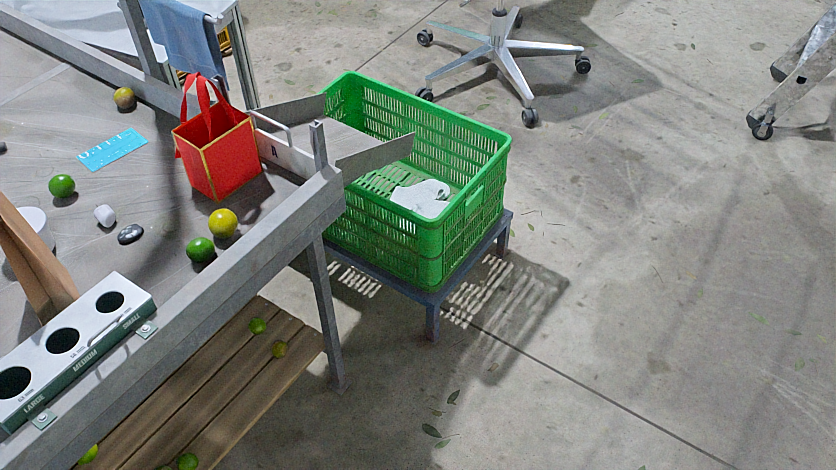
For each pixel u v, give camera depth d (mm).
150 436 1748
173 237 1501
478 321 2212
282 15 3449
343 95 2280
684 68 3115
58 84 1877
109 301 1324
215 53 1589
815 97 2965
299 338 1932
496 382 2065
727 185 2612
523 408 2007
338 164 1587
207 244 1429
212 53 1595
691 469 1881
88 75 1903
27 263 1241
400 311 2241
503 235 2304
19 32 2023
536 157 2728
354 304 2261
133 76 1780
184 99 1460
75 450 1207
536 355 2126
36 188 1608
